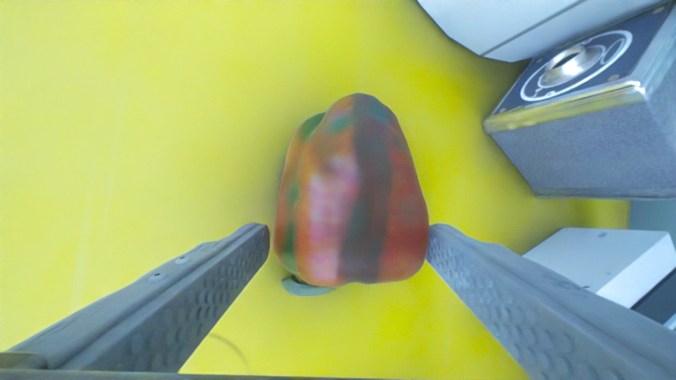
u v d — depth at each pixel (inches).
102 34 5.31
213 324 2.96
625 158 6.19
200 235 5.90
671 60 5.24
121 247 5.45
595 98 5.65
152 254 5.62
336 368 6.92
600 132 6.11
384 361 7.34
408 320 7.56
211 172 5.95
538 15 6.33
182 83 5.75
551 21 6.44
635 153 5.97
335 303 6.88
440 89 7.78
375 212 4.03
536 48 7.66
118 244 5.44
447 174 7.90
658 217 9.96
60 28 5.11
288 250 4.78
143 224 5.57
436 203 7.80
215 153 5.97
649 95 5.04
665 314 6.64
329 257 4.02
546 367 2.02
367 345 7.18
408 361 7.58
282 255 4.90
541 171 8.08
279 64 6.37
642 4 6.01
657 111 5.18
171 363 2.23
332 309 6.86
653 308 6.53
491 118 7.93
